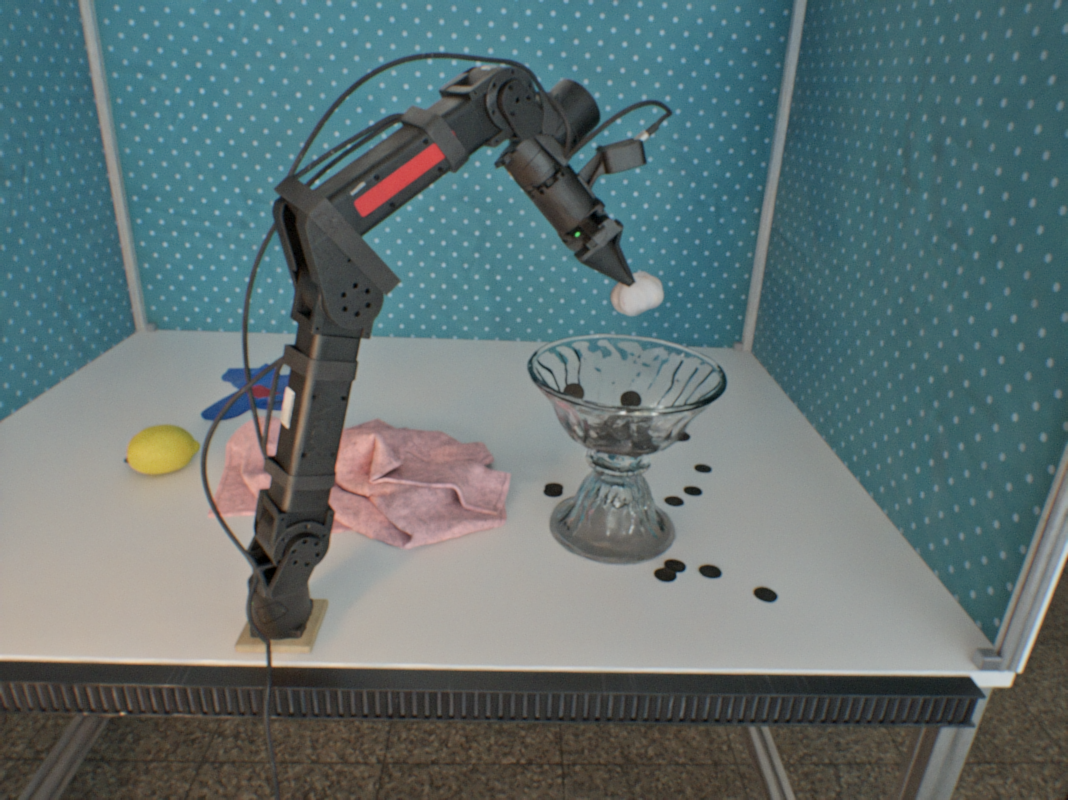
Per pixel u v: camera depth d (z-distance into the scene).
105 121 1.499
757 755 1.439
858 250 1.191
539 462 1.182
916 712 0.771
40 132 1.309
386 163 0.674
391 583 0.886
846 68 1.252
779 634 0.831
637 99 1.521
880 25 1.135
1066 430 0.728
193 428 1.239
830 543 1.004
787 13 1.464
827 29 1.335
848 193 1.233
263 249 0.754
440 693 0.745
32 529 0.953
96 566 0.889
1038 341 0.771
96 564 0.893
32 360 1.308
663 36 1.476
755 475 1.172
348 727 1.728
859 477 1.164
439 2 1.443
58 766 1.344
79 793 1.536
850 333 1.211
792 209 1.486
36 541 0.930
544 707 0.751
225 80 1.488
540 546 0.969
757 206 1.613
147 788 1.556
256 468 1.083
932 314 0.972
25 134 1.269
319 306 0.678
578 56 1.487
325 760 1.642
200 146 1.537
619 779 1.630
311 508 0.747
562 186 0.787
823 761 1.695
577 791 1.598
